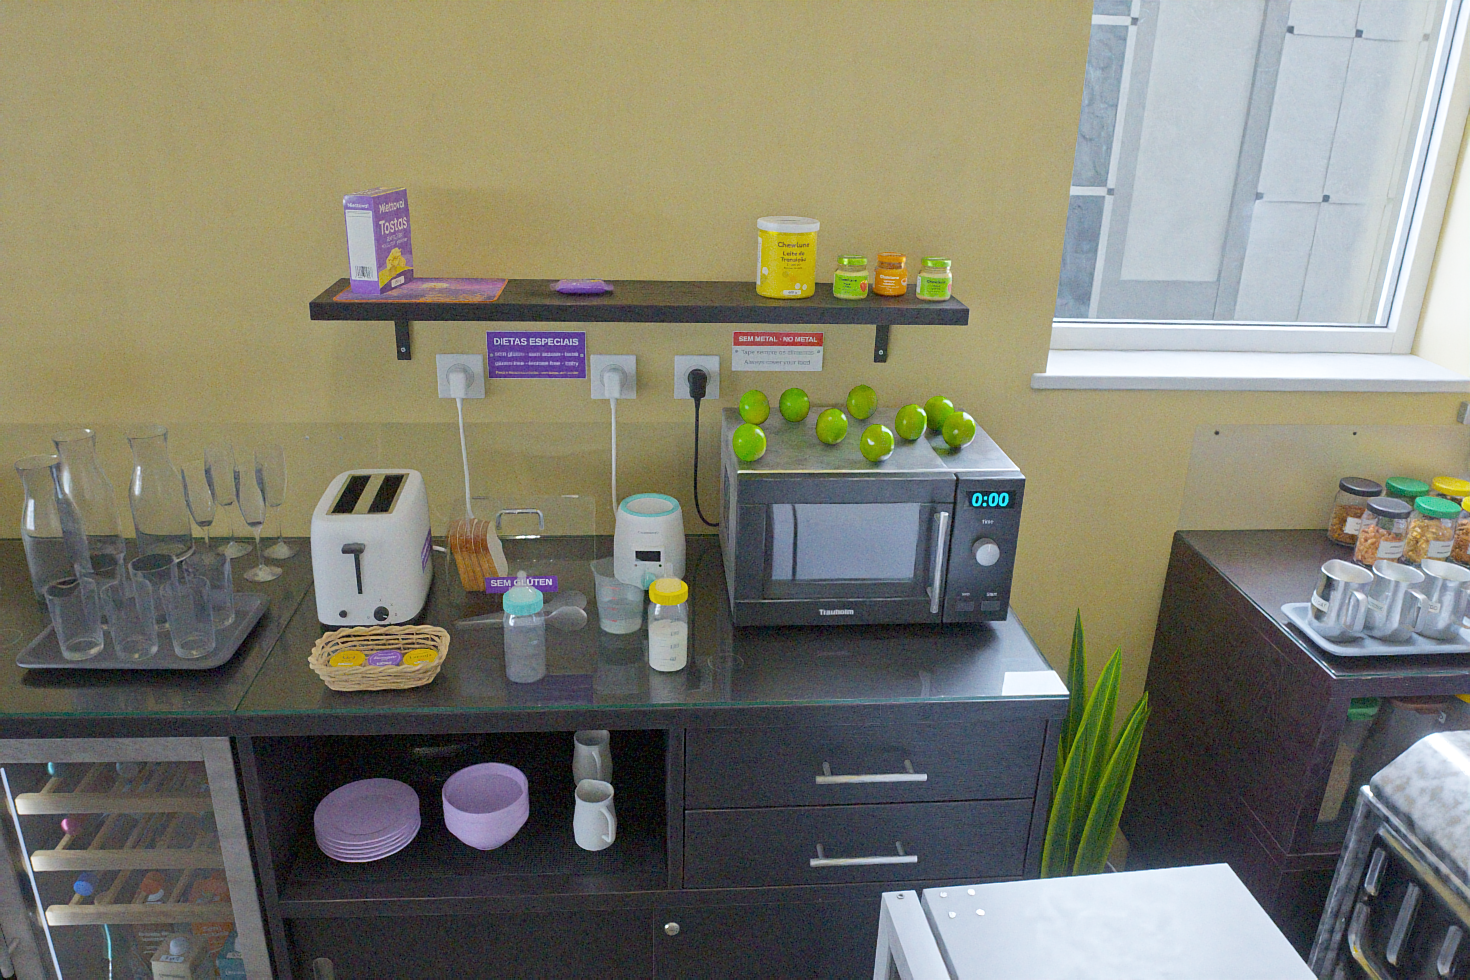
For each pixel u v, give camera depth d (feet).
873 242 6.539
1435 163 7.263
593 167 6.246
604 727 5.274
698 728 5.371
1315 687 5.841
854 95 6.221
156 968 6.088
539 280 6.405
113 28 5.764
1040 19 6.151
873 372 6.837
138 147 5.994
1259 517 7.449
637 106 6.145
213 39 5.829
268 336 6.439
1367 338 7.687
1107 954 4.019
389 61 5.948
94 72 5.835
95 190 6.056
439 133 6.108
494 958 5.902
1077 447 7.142
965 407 6.974
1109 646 7.727
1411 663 5.831
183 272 6.262
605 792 6.055
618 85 6.096
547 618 5.833
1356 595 5.791
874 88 6.216
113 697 5.185
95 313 6.302
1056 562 7.442
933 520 5.749
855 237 6.519
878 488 5.655
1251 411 7.153
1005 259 6.644
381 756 6.712
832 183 6.392
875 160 6.364
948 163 6.405
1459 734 4.744
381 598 5.720
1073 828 7.138
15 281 6.196
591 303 5.860
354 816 5.948
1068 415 7.054
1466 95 7.108
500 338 6.547
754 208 6.407
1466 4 6.934
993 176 6.454
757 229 6.454
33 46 5.760
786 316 5.957
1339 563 6.088
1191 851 7.174
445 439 6.763
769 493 5.614
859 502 5.676
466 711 5.185
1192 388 7.015
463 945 5.851
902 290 6.248
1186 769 7.250
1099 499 7.294
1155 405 7.079
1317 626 6.000
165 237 6.183
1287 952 4.038
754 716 5.322
